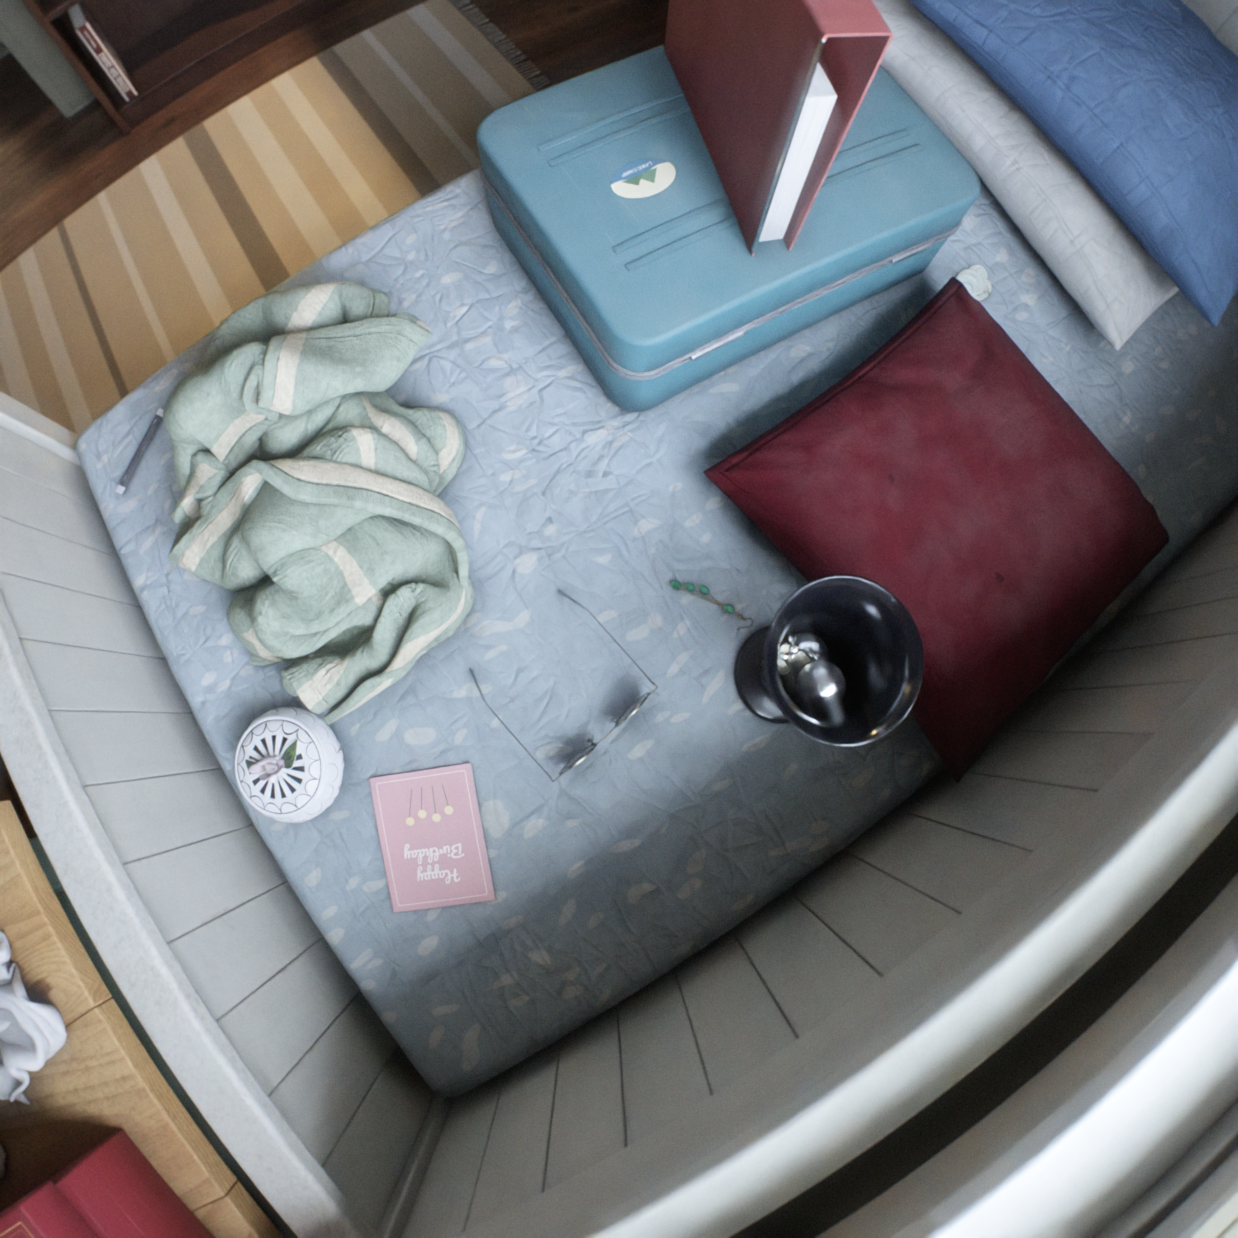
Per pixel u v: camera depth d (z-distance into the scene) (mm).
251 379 568
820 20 360
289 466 595
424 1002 674
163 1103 444
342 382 619
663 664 722
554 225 610
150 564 718
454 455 727
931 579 625
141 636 741
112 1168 395
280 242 1327
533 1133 549
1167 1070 291
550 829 700
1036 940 374
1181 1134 287
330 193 1343
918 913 526
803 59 394
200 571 645
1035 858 468
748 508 679
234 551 614
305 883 685
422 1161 583
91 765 534
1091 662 735
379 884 687
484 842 693
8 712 470
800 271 613
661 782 708
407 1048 670
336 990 690
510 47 1411
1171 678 559
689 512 741
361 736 704
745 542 739
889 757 717
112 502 725
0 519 569
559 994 680
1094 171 640
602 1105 536
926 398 653
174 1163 432
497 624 722
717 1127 412
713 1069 496
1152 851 382
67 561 660
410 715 708
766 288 610
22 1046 421
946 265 789
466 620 721
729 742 714
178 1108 455
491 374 753
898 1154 385
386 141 1363
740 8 447
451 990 677
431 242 771
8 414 641
